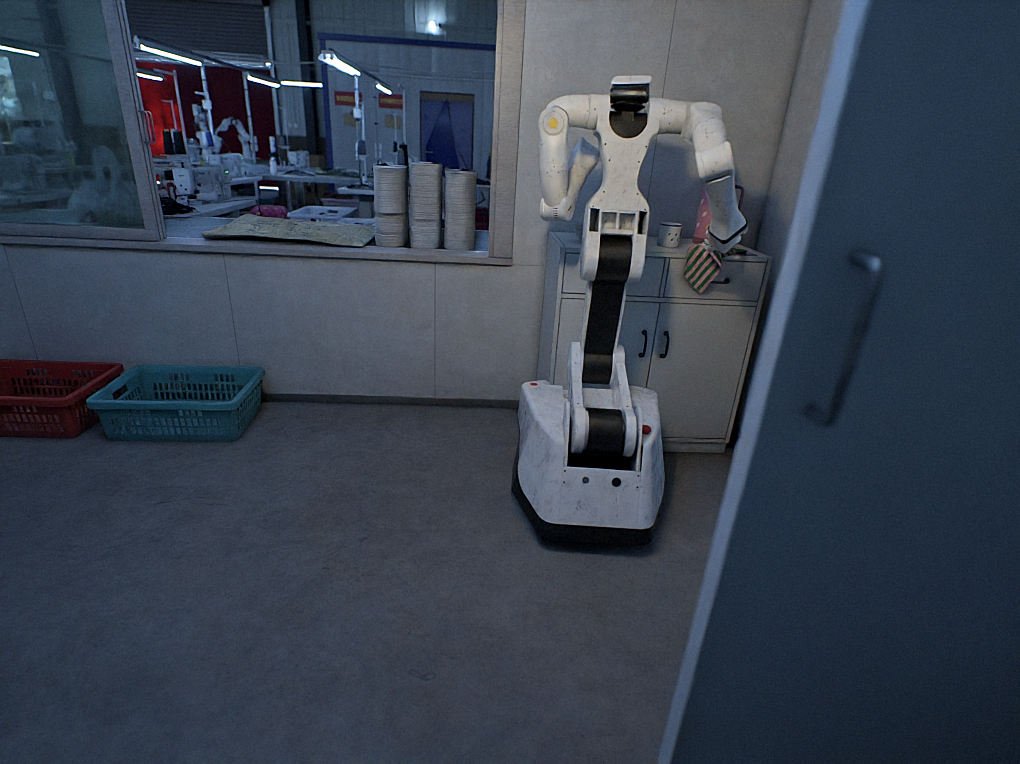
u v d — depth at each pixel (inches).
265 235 100.29
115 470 84.63
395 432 100.59
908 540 32.88
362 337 105.18
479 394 111.09
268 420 102.09
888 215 24.87
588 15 86.17
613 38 87.57
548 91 90.13
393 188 100.17
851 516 31.75
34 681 52.04
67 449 89.26
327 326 103.99
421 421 105.10
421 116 403.80
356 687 53.50
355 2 468.92
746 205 98.88
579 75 89.42
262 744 47.96
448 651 57.91
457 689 53.92
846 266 25.68
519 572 69.28
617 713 52.52
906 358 27.90
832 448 29.73
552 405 80.00
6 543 68.74
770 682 36.96
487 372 109.28
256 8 464.63
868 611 35.02
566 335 89.32
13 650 54.94
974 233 25.55
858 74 22.42
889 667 37.40
